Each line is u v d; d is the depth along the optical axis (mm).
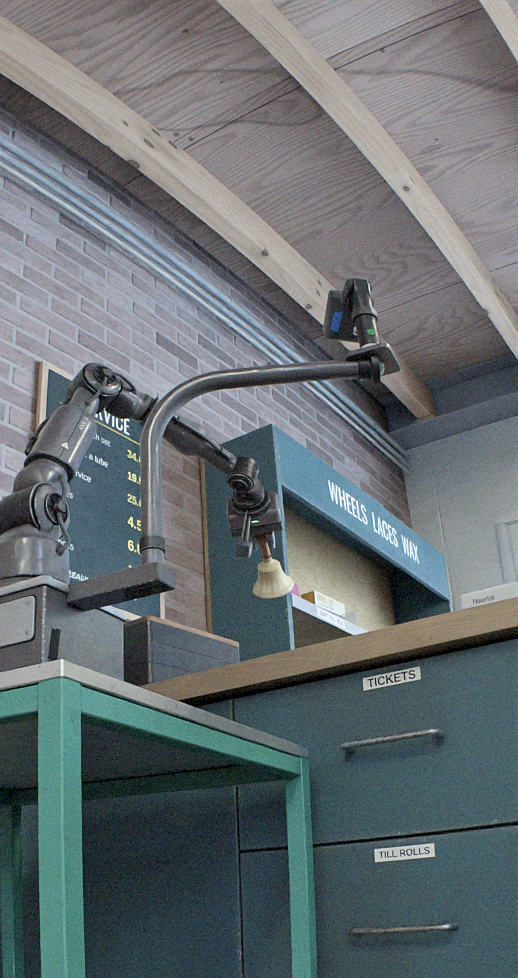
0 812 1365
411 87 1981
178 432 1329
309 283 2837
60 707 679
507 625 1013
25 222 2048
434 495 3783
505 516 3515
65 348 2094
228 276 2909
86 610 1018
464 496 3679
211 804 1309
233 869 1261
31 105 2069
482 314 3139
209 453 1362
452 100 2013
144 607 2132
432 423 3659
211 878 1284
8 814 1355
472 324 3215
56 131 2193
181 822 1341
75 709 694
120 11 1721
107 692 741
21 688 708
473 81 1917
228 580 2339
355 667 1180
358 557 3224
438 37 1760
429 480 3812
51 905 647
